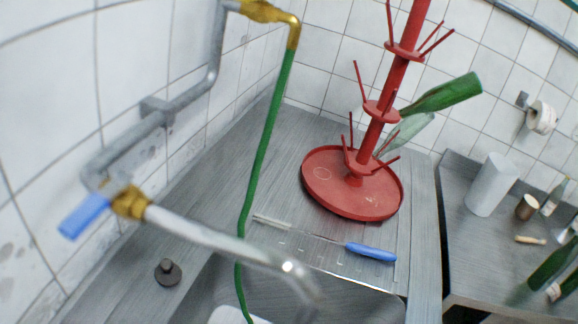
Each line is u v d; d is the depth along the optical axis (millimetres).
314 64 1115
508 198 1091
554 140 951
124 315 454
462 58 940
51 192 286
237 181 809
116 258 435
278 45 973
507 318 689
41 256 283
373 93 1108
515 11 761
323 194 835
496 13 817
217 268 701
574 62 777
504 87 935
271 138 1002
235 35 640
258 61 851
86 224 216
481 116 1019
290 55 466
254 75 865
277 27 890
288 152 962
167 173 574
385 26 970
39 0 184
